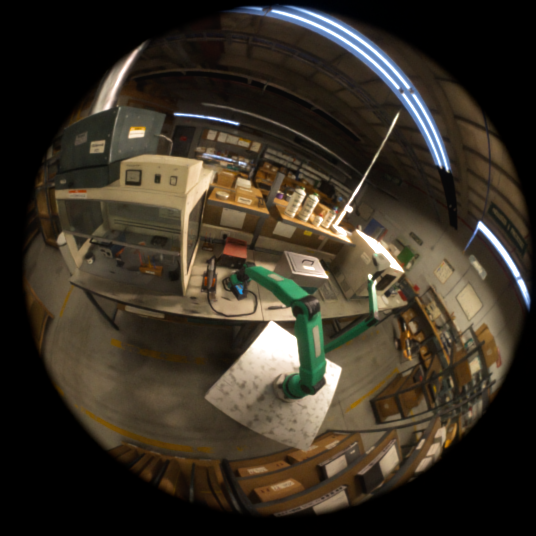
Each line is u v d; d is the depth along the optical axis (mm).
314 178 4458
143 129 302
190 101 2666
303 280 1063
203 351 1267
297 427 414
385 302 1724
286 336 827
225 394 461
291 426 415
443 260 2463
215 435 624
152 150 482
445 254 2416
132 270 675
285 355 730
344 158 5606
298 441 346
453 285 2069
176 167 344
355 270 1347
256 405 467
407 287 3150
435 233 2749
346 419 1045
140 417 382
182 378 949
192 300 779
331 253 1784
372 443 655
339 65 667
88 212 1342
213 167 2925
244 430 768
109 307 931
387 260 587
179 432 490
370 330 2518
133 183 305
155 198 385
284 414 463
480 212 872
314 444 681
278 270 1177
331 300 1299
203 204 863
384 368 1853
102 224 616
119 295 527
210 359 1237
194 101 2729
